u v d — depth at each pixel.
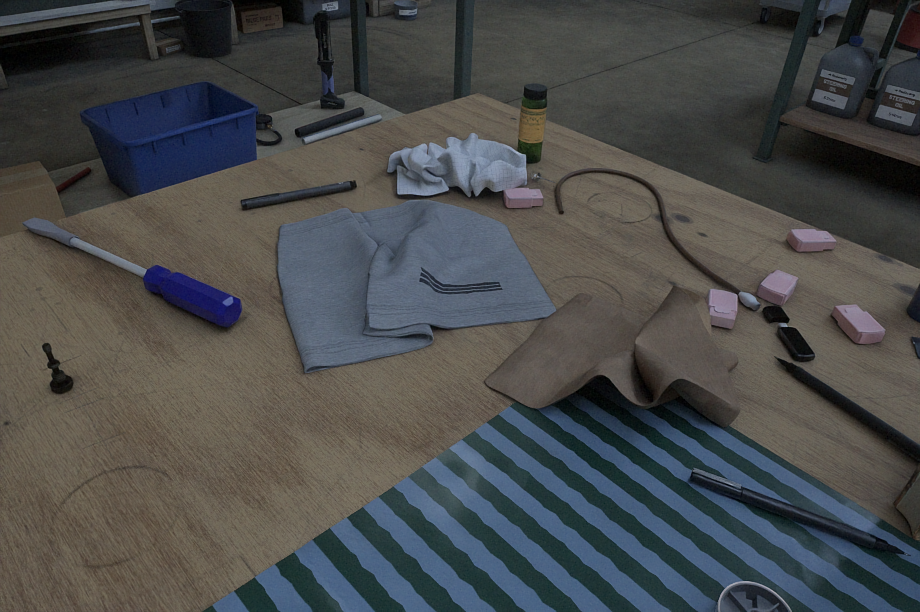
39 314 0.646
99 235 0.760
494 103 1.122
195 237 0.764
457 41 2.308
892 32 3.425
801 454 0.541
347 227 0.769
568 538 0.471
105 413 0.549
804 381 0.604
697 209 0.858
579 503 0.495
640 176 0.926
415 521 0.478
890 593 0.447
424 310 0.653
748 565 0.460
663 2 5.119
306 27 4.261
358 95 2.803
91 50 3.766
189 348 0.615
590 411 0.569
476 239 0.774
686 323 0.589
